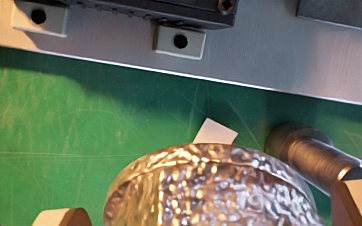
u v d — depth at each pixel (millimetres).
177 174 72
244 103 223
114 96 212
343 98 218
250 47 206
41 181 214
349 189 63
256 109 225
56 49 193
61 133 211
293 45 209
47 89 207
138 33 197
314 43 211
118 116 214
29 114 207
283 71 211
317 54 212
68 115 210
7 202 213
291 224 73
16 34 189
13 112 206
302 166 194
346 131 235
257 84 210
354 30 213
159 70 202
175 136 220
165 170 72
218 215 68
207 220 67
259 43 207
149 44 199
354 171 166
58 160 213
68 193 217
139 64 200
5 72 203
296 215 75
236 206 70
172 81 215
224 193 71
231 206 70
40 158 212
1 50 201
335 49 213
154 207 69
